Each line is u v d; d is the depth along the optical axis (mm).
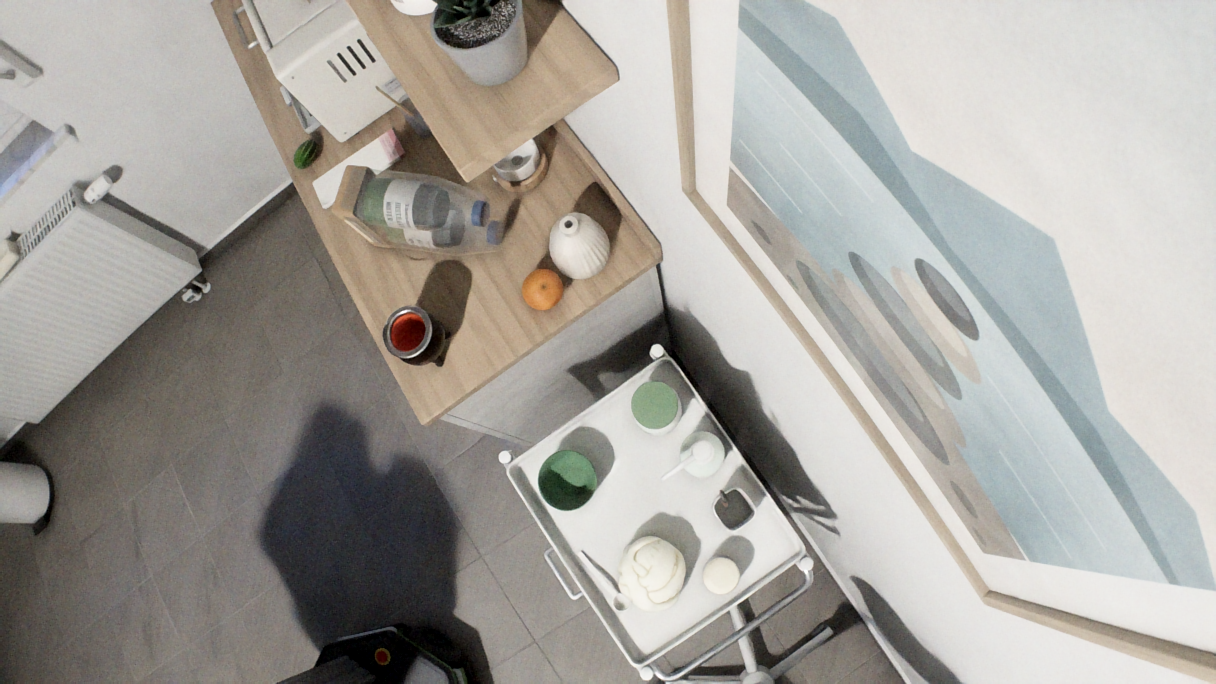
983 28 209
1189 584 264
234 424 2198
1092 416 283
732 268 817
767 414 1240
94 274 1837
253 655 2013
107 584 2140
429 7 735
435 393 1192
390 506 2061
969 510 517
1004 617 612
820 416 866
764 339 895
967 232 302
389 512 2057
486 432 1529
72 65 1380
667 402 1115
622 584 1098
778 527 1142
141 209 1925
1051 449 338
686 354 1847
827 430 876
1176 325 201
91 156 1636
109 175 1733
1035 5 181
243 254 2339
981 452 432
